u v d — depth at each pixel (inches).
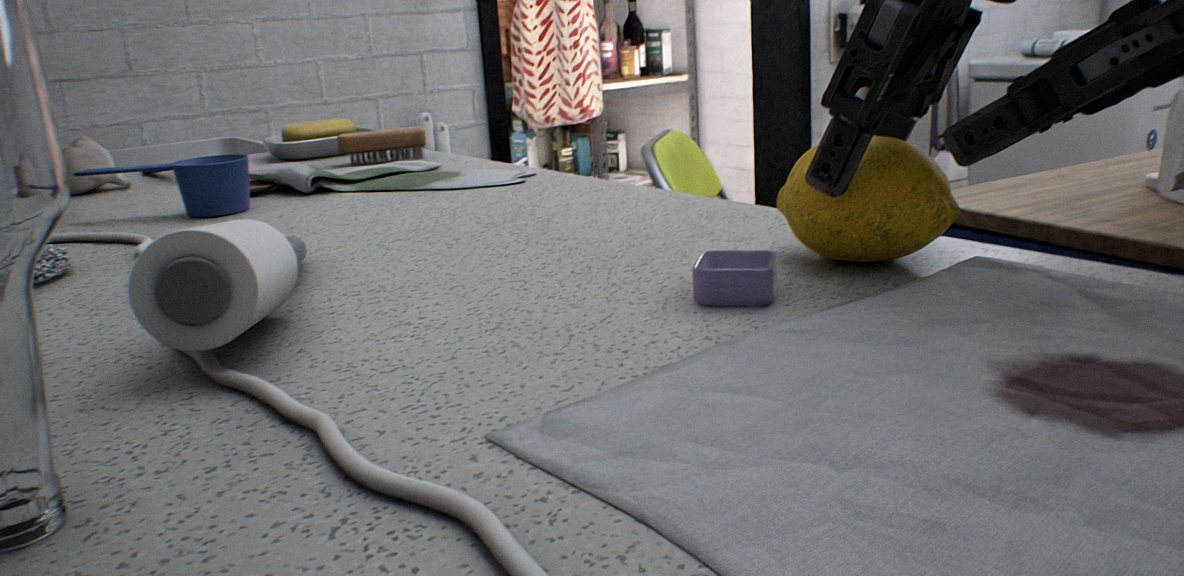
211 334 15.94
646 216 27.56
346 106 76.36
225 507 11.96
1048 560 9.78
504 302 19.97
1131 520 10.42
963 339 16.17
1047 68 16.37
